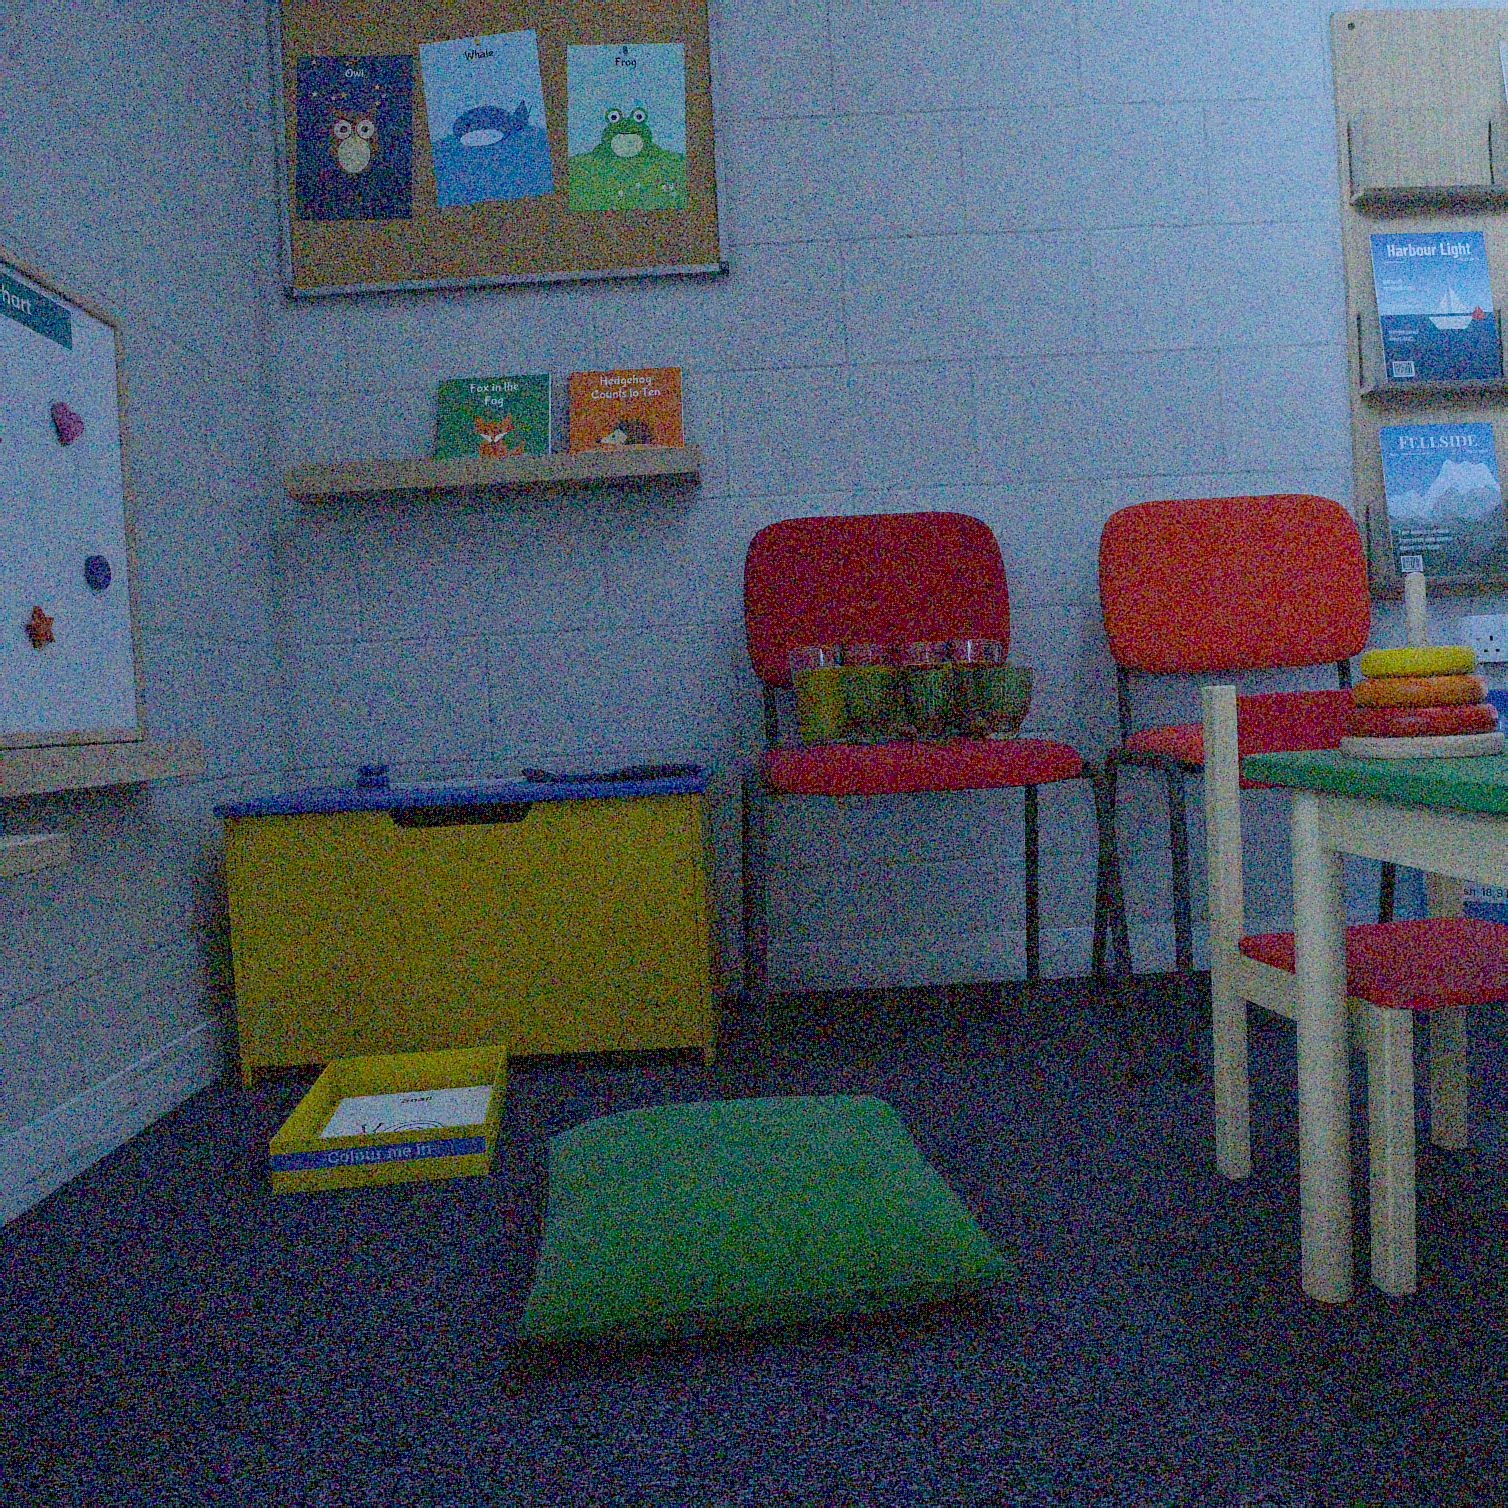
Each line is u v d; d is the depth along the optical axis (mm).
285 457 2061
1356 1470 737
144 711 1561
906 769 1515
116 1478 791
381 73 2025
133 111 1626
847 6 2034
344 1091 1599
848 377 2057
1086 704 2078
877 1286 917
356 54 2024
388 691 2076
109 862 1488
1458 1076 1227
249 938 1671
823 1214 950
